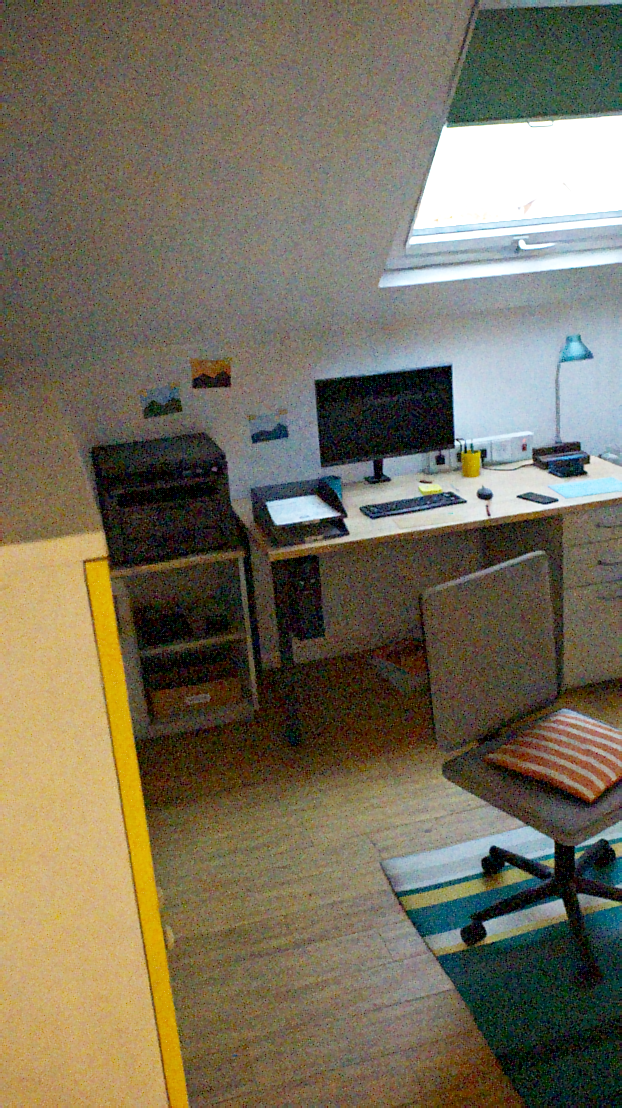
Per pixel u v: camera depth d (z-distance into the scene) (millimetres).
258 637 4215
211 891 2973
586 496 3766
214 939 2777
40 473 1030
